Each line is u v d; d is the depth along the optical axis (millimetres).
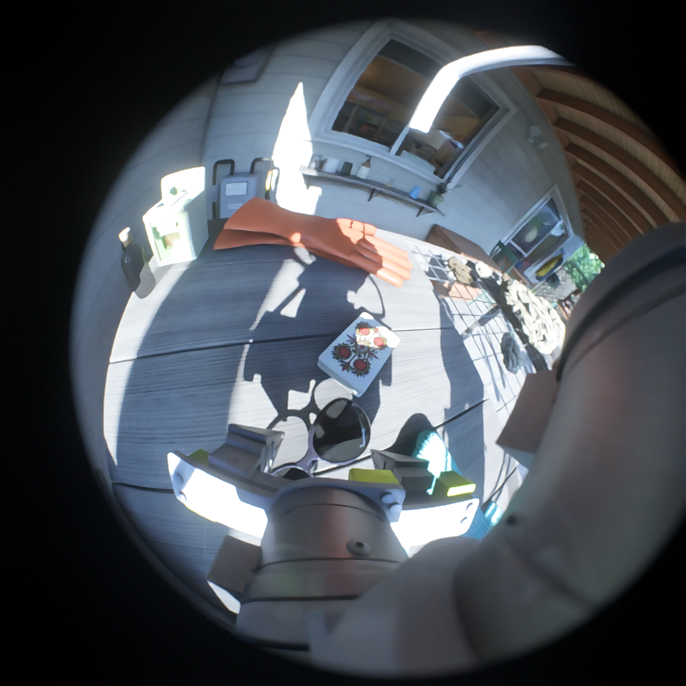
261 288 187
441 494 83
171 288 110
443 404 235
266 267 204
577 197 1352
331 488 55
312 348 188
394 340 228
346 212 1241
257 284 186
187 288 126
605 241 1596
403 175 1073
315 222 223
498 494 197
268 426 130
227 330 144
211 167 356
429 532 66
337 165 776
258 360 152
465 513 76
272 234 216
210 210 610
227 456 52
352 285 264
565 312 3108
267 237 212
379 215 1380
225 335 141
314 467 132
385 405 197
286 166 688
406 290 320
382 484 67
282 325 182
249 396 132
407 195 1153
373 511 51
